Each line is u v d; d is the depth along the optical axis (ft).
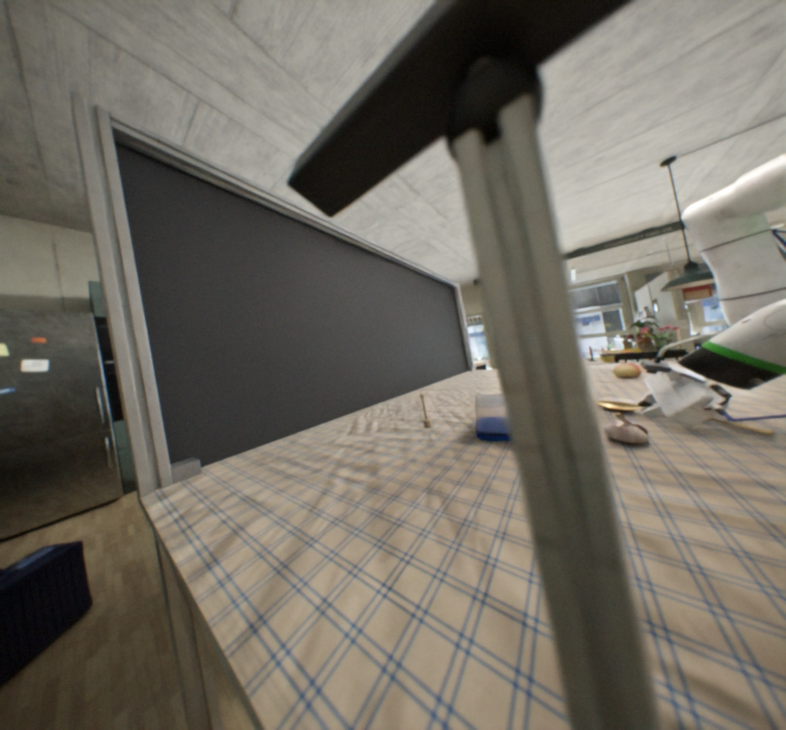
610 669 0.190
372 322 3.191
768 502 0.757
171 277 1.587
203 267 1.743
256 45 3.440
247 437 1.788
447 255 11.917
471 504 0.902
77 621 2.780
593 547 0.185
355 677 0.448
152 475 1.305
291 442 1.865
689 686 0.392
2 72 3.433
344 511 0.943
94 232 1.269
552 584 0.205
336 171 0.325
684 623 0.475
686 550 0.627
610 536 0.178
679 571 0.576
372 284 3.329
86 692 2.123
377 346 3.191
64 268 6.722
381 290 3.477
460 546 0.717
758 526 0.675
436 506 0.913
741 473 0.912
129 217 1.473
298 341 2.262
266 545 0.807
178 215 1.674
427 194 7.120
